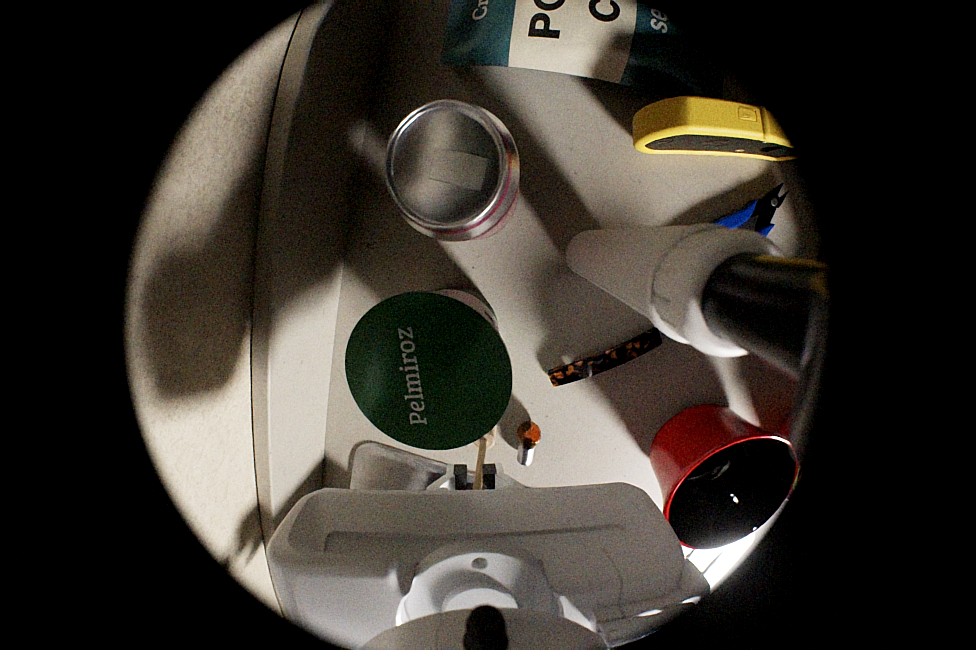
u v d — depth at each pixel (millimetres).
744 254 69
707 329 77
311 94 170
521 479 314
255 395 215
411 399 182
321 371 285
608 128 224
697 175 224
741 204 225
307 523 139
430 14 214
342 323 291
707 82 186
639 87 197
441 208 139
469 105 124
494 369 171
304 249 213
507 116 230
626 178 232
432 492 173
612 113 221
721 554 312
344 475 340
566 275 256
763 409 266
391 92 234
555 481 310
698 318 77
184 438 160
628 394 277
